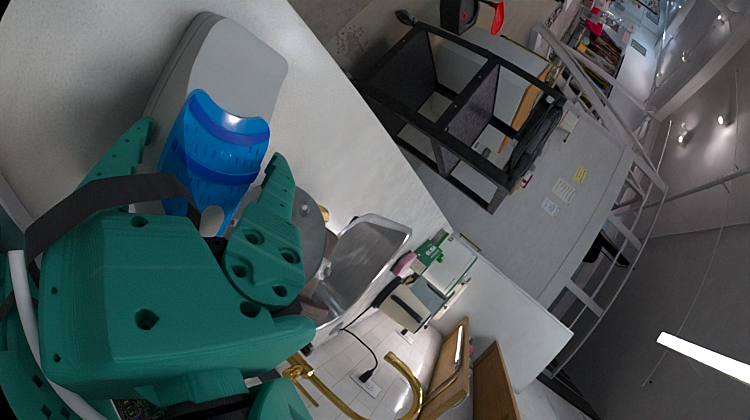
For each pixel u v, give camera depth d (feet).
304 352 0.842
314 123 0.681
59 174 0.184
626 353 7.769
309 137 0.702
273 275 0.175
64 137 0.172
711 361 1.607
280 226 0.225
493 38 6.438
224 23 0.244
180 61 0.254
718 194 5.832
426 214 2.520
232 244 0.167
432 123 3.779
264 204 0.283
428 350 4.514
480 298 5.701
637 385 5.653
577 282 17.535
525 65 5.834
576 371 10.573
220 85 0.279
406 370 1.689
